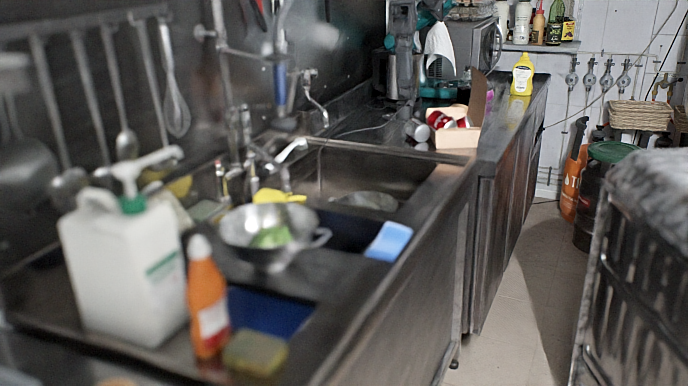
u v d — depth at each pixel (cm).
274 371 99.7
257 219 138.4
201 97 162.3
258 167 189.4
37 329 112.0
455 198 165.7
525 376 217.4
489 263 212.4
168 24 146.4
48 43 117.0
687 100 232.8
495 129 218.8
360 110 247.6
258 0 175.3
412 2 205.3
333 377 99.7
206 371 97.3
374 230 153.9
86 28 124.6
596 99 310.0
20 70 79.2
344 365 103.7
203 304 98.5
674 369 136.0
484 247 205.4
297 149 203.1
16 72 78.8
